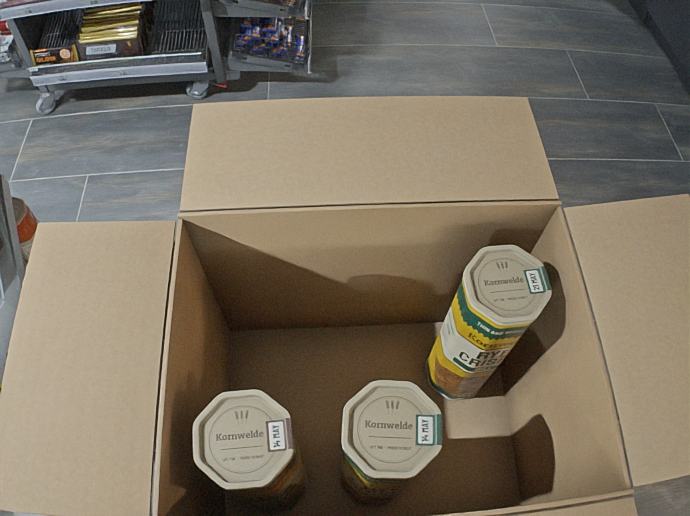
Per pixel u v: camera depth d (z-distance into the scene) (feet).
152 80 6.025
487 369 1.842
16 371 1.295
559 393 1.619
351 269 1.878
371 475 1.271
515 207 1.601
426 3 7.413
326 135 1.700
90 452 1.217
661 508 4.098
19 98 6.447
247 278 1.897
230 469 1.284
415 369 2.214
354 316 2.218
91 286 1.435
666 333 1.363
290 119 1.730
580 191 5.760
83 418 1.256
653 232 1.513
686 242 1.479
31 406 1.255
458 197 1.596
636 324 1.391
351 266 1.860
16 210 3.249
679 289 1.415
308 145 1.680
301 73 6.603
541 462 1.756
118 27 5.361
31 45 5.506
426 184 1.616
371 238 1.713
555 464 1.637
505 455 2.038
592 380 1.399
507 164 1.659
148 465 1.218
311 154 1.663
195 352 1.653
